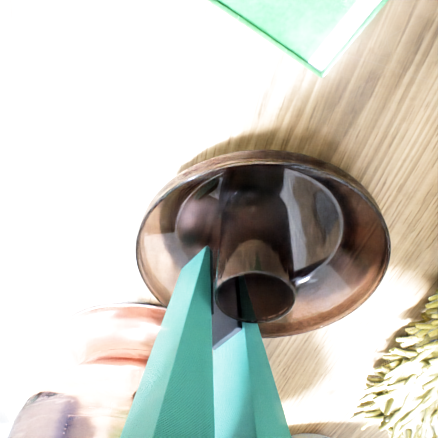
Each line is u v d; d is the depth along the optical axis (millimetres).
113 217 179
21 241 193
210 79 136
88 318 225
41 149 158
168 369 103
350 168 155
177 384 99
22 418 180
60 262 201
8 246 196
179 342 110
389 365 207
